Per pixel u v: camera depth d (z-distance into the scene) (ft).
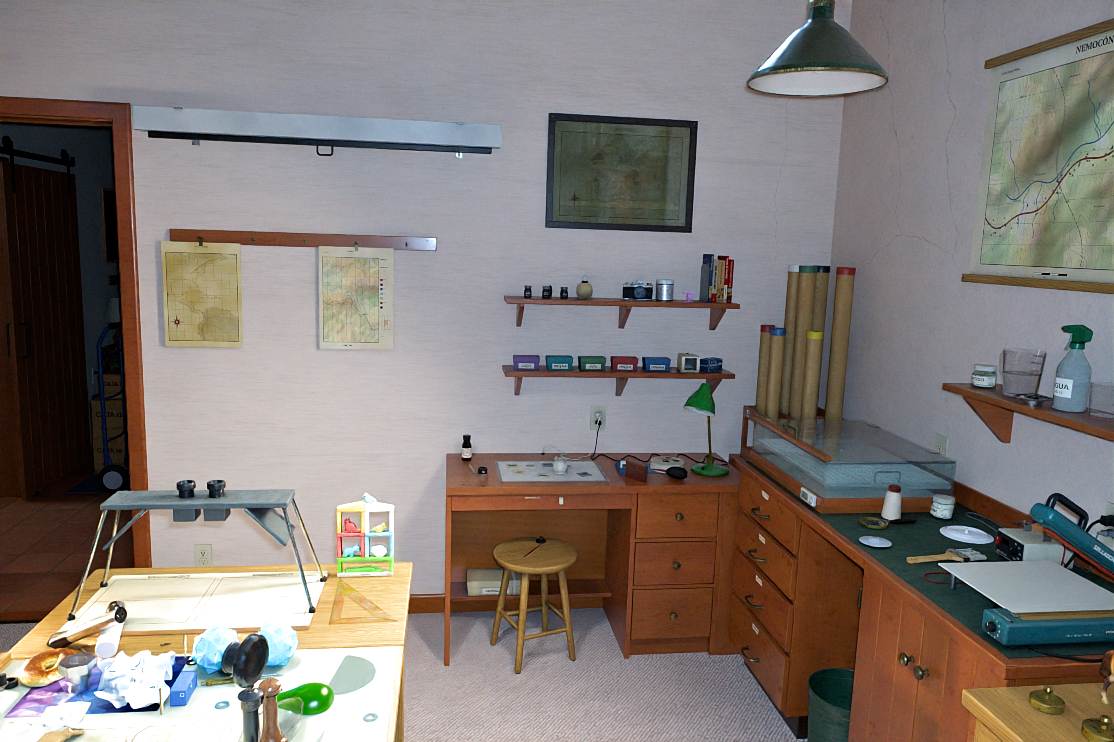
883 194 11.148
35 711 4.764
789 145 12.292
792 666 9.515
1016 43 8.566
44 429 17.814
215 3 10.915
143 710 4.810
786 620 9.460
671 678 10.946
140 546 11.856
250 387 11.766
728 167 12.217
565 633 12.109
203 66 11.016
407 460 12.250
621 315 12.157
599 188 11.983
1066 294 7.835
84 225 20.116
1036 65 8.244
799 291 11.753
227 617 5.924
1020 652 5.876
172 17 10.870
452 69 11.460
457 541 12.454
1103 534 7.202
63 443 18.708
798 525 9.255
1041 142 8.162
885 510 8.733
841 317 11.411
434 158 11.616
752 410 12.217
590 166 11.915
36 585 13.143
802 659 9.519
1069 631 5.942
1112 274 7.272
